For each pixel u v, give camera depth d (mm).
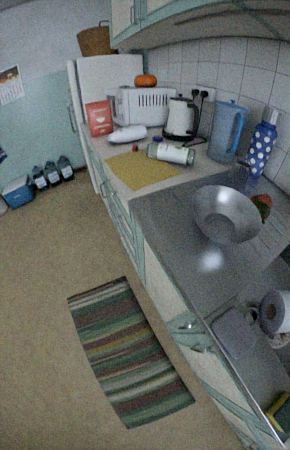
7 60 569
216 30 257
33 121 1295
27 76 856
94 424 445
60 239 1389
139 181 499
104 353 811
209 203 407
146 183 492
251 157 486
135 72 865
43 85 1040
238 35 242
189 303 286
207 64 481
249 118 491
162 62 707
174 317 532
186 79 654
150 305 1039
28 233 1432
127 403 583
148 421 488
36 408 435
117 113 823
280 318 257
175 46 535
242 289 281
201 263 323
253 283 437
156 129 850
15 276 1121
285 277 434
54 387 597
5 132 1175
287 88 267
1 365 589
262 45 213
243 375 169
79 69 690
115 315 985
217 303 268
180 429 431
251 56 287
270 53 217
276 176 504
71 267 1215
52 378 642
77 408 518
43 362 709
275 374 152
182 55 551
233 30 215
